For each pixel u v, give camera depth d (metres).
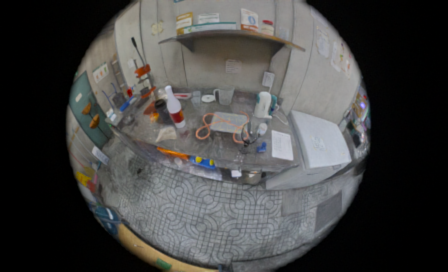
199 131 0.617
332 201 0.492
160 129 0.630
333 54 0.233
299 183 0.737
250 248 0.480
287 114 0.915
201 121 0.676
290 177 0.601
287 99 0.793
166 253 0.330
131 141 0.803
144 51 0.626
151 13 0.289
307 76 0.554
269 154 0.499
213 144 0.553
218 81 0.837
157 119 0.702
